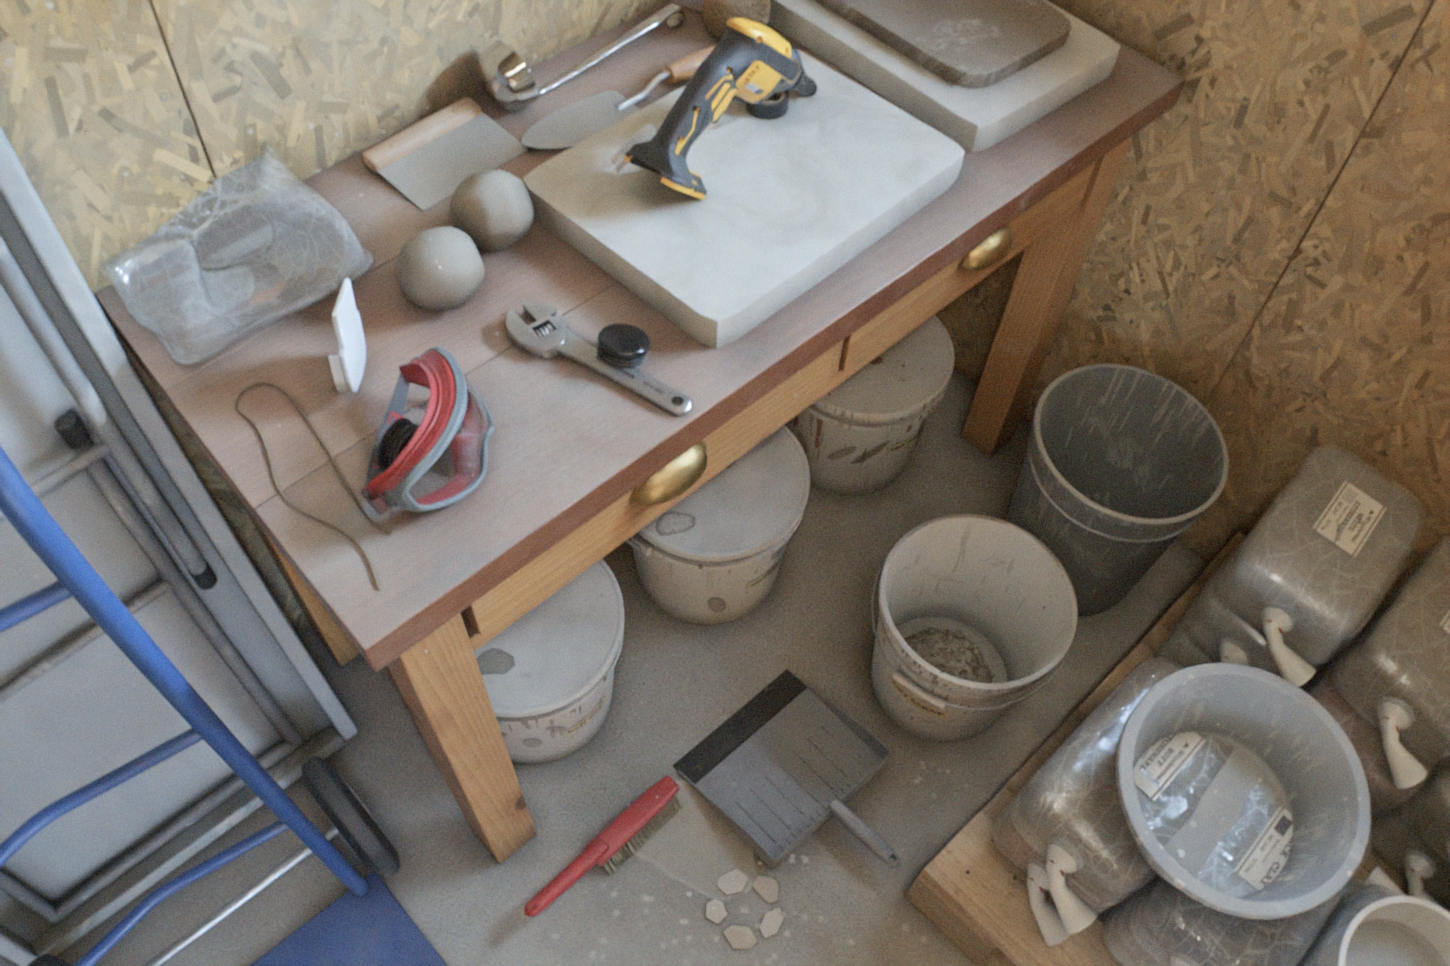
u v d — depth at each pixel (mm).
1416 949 1138
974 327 2011
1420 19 1112
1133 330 1720
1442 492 1427
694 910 1529
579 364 1057
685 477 1114
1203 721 1290
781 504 1617
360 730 1671
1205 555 1871
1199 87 1385
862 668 1755
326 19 1096
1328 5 1186
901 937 1512
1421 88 1156
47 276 981
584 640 1483
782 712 1704
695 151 1184
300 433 1003
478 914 1516
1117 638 1793
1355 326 1401
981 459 1999
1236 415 1650
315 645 1752
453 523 951
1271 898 1120
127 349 1182
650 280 1075
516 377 1047
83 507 1150
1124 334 1739
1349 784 1164
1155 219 1565
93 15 917
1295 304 1458
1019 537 1596
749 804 1618
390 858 1432
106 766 1367
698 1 1432
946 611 1791
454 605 934
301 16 1072
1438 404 1362
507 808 1427
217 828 1539
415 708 1145
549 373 1050
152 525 1228
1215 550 1845
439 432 918
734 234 1109
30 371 1026
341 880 1439
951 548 1658
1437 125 1165
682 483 1114
